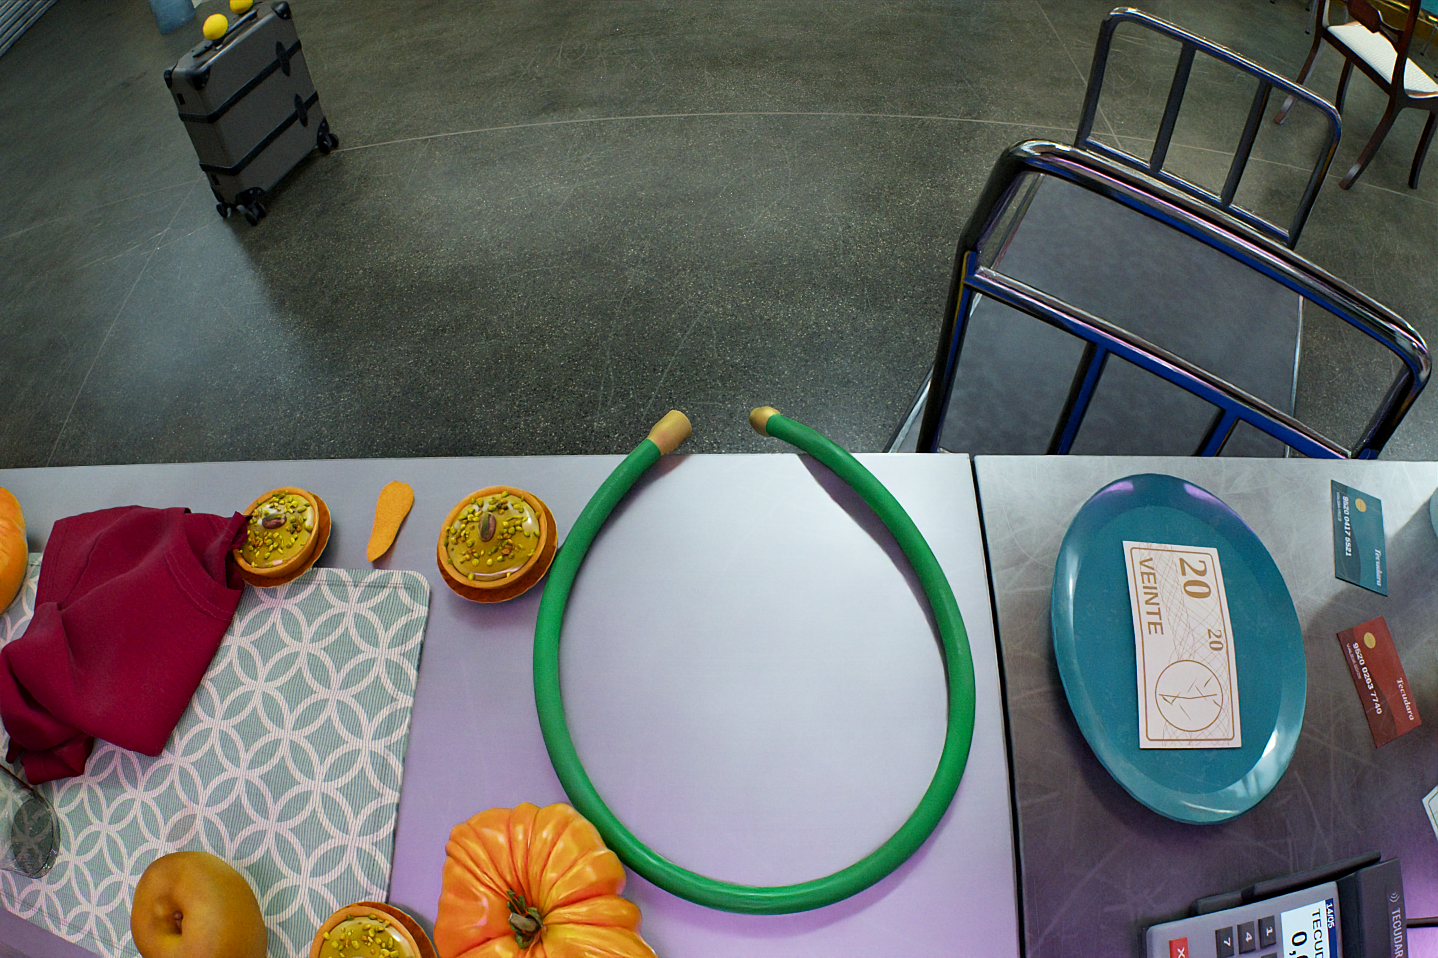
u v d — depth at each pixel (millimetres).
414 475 564
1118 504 520
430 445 1719
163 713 447
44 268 2262
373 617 502
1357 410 1692
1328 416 1684
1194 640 464
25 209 2542
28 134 3003
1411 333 548
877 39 2574
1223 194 1545
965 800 435
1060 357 1402
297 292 2015
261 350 1909
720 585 512
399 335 1899
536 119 2364
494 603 510
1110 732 443
